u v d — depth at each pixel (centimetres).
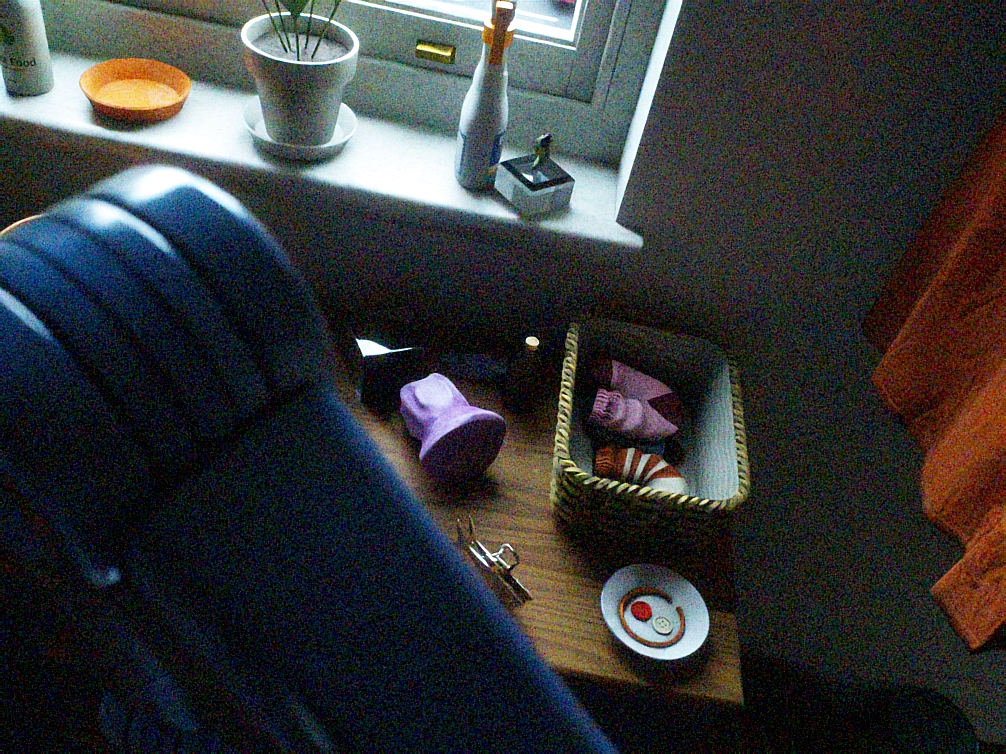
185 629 23.0
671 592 92.1
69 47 112.3
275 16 101.9
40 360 20.9
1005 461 73.9
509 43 96.1
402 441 102.0
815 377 118.9
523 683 27.1
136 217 24.0
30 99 103.3
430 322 119.6
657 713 91.4
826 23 87.9
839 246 104.9
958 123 93.3
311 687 23.6
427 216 103.5
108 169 108.6
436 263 112.9
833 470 130.5
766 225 104.0
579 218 105.2
